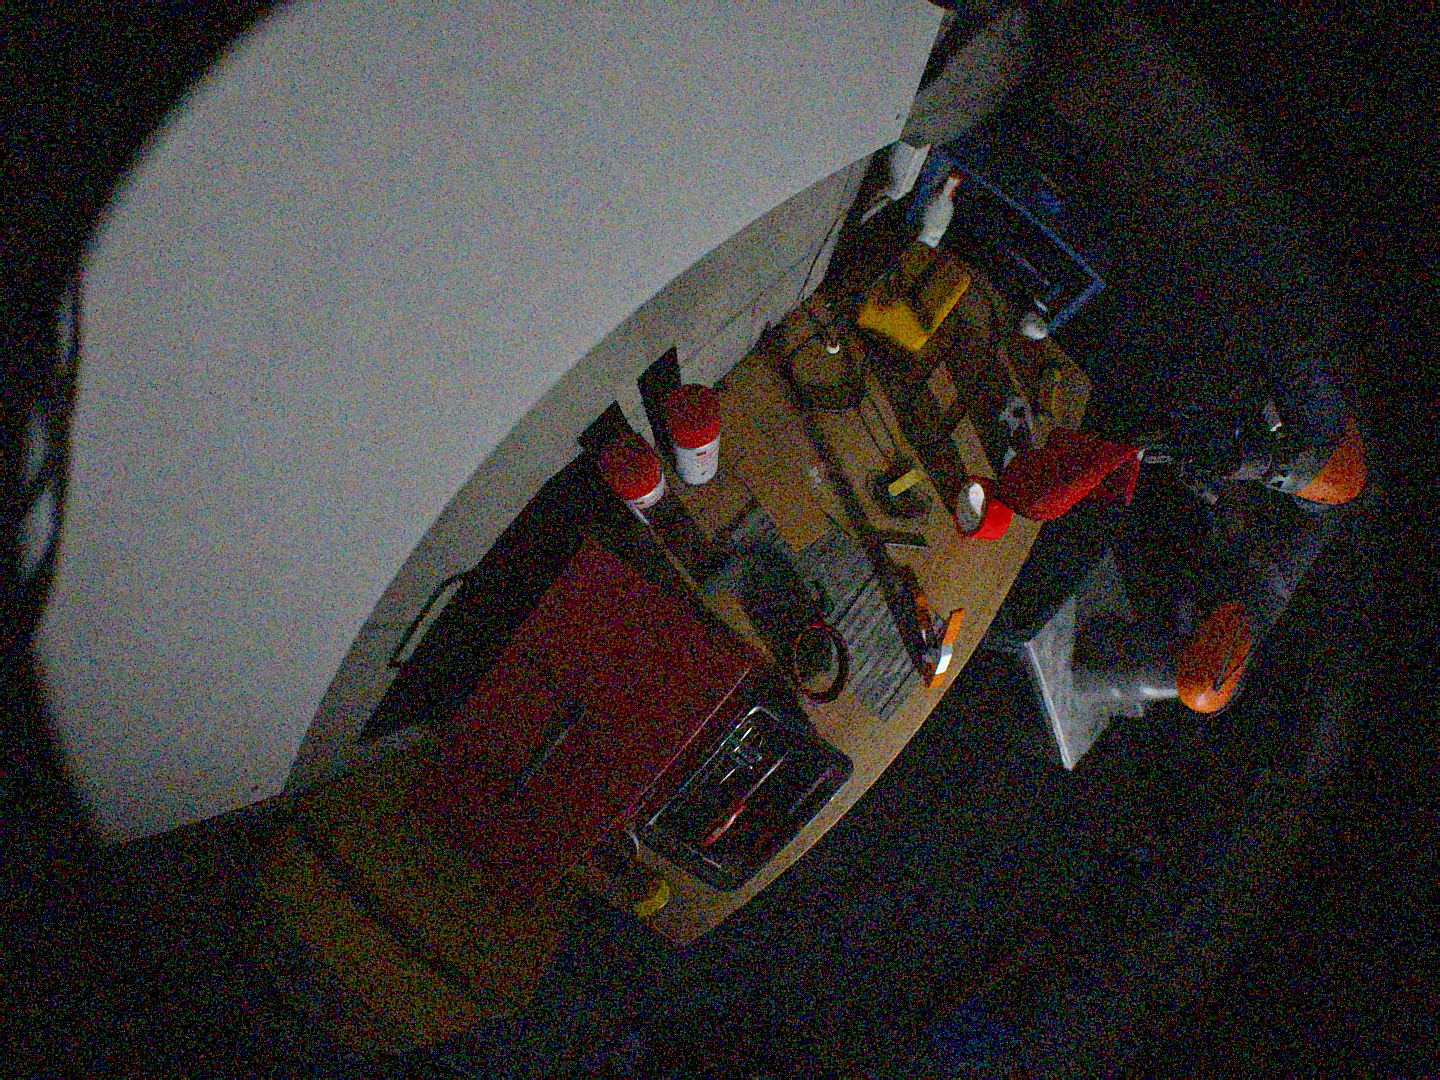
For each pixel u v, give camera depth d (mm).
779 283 531
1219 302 500
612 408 436
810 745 548
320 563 179
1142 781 1206
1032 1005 570
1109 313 1144
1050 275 910
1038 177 480
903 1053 908
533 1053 952
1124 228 757
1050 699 673
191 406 64
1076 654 676
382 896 274
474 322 178
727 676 390
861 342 655
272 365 93
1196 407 200
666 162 182
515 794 332
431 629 411
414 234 112
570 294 220
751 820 517
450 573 378
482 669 572
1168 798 1121
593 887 510
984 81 348
